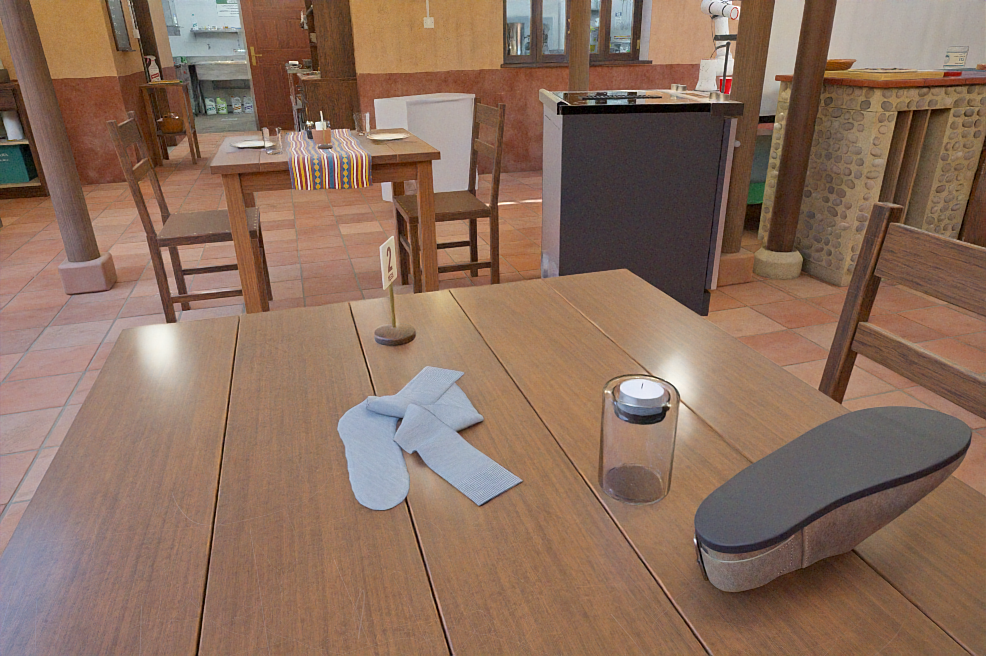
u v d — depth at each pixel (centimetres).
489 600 49.9
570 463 65.9
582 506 59.8
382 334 93.0
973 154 314.1
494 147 288.8
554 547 55.0
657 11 609.3
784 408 75.0
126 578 52.6
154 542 56.4
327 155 247.5
